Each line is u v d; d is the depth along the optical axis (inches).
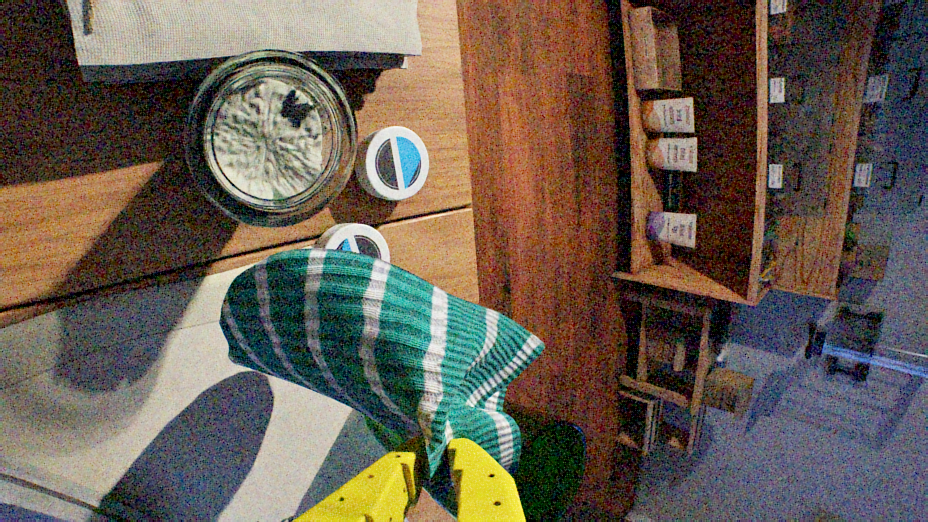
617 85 70.17
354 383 4.66
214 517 9.94
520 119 57.60
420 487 4.17
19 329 6.89
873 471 64.84
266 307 4.95
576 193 68.02
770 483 79.86
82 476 7.87
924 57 50.42
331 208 11.06
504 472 3.66
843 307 63.26
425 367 4.30
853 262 54.98
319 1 8.22
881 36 48.60
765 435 79.46
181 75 7.49
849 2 46.95
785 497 77.67
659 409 86.44
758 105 51.78
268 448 10.79
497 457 4.82
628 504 109.55
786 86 51.50
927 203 53.11
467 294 14.58
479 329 4.98
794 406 73.77
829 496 70.97
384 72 11.31
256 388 10.39
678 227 72.36
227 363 9.82
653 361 87.88
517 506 3.19
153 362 8.64
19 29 6.34
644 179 74.26
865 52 47.66
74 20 5.72
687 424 94.73
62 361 7.40
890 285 58.20
